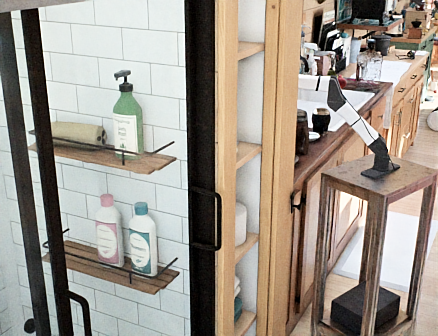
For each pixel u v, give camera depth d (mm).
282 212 1762
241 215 1676
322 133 2766
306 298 2889
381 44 4898
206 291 1485
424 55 4987
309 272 2882
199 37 1256
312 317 2690
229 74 1298
